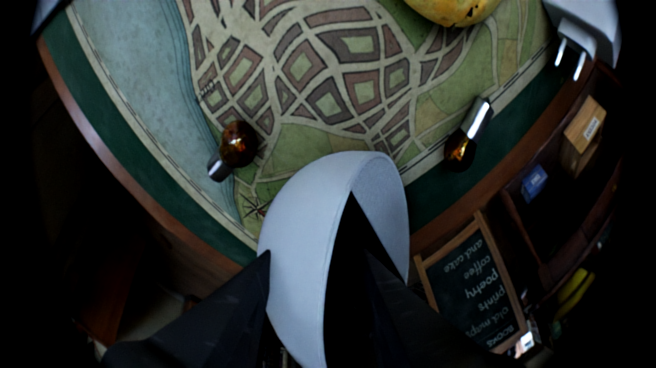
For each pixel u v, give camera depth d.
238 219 0.169
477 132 0.115
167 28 0.098
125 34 0.095
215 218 0.170
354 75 0.116
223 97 0.119
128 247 1.060
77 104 0.113
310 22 0.103
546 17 0.094
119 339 0.932
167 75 0.111
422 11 0.086
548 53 0.107
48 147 0.259
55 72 0.095
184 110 0.122
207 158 0.139
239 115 0.125
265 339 1.376
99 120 0.123
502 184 0.171
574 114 0.692
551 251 1.035
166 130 0.128
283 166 0.142
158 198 0.163
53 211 0.315
